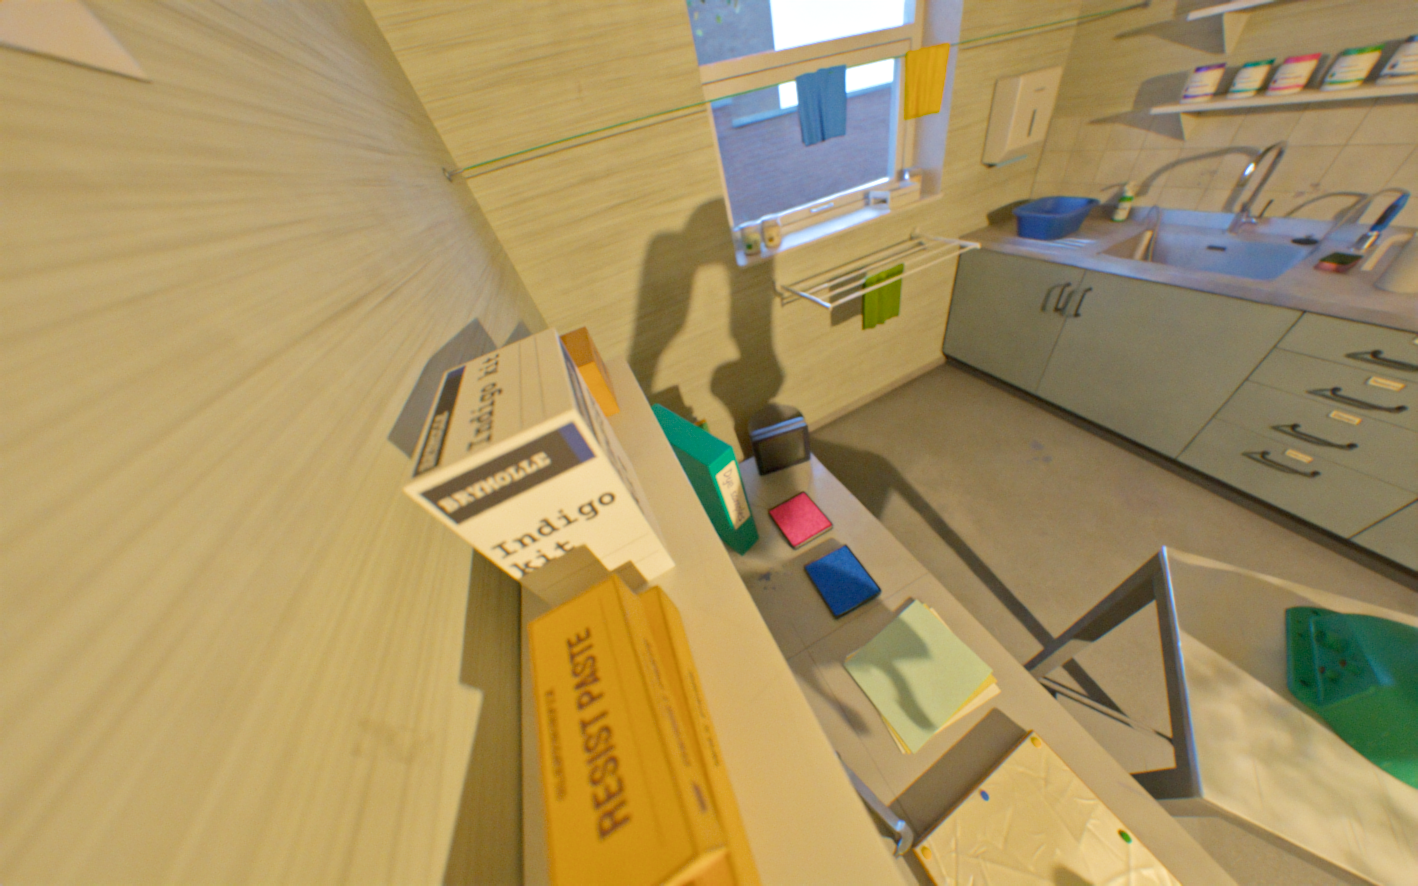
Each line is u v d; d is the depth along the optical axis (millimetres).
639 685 177
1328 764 397
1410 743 363
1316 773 395
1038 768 460
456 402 249
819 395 2223
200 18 258
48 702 89
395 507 243
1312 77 1148
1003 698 540
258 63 306
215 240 197
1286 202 1300
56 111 147
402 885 145
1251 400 1257
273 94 309
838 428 2332
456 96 940
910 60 1127
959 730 524
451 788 186
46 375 114
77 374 121
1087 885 382
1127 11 1441
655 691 179
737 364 1838
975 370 2380
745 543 809
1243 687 463
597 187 1192
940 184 1765
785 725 226
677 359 1678
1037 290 1770
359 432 242
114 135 166
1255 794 396
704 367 1764
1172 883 369
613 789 148
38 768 84
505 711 252
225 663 126
